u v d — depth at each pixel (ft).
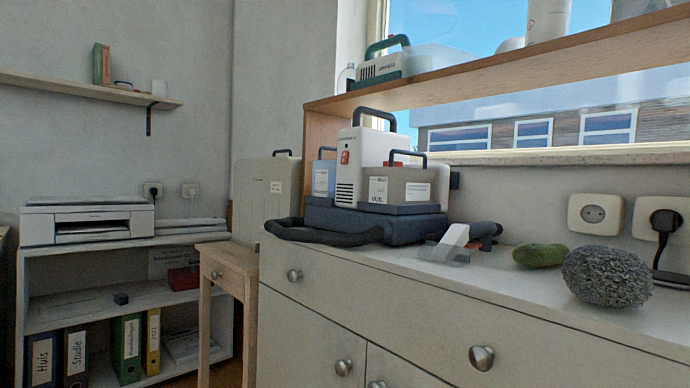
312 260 2.585
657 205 1.955
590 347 1.257
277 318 2.992
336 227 2.833
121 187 5.696
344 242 2.275
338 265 2.352
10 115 4.781
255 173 4.057
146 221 4.767
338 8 4.309
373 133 2.739
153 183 5.888
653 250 2.074
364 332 2.160
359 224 2.623
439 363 1.742
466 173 2.987
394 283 1.969
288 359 2.857
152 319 4.858
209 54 6.500
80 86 4.684
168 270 5.635
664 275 1.783
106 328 5.598
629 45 1.649
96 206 4.372
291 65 5.144
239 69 6.562
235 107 6.710
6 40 4.716
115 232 4.519
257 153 6.002
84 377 4.384
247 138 6.305
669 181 2.021
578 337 1.284
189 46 6.250
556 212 2.455
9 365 4.976
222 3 6.596
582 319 1.263
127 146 5.711
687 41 1.602
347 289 2.282
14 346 4.990
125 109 5.655
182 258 6.189
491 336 1.535
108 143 5.533
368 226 2.549
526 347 1.422
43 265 5.022
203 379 4.363
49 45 4.994
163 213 6.160
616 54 1.758
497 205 2.780
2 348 4.435
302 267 2.688
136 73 5.724
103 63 5.039
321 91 4.578
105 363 5.229
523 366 1.432
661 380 1.121
